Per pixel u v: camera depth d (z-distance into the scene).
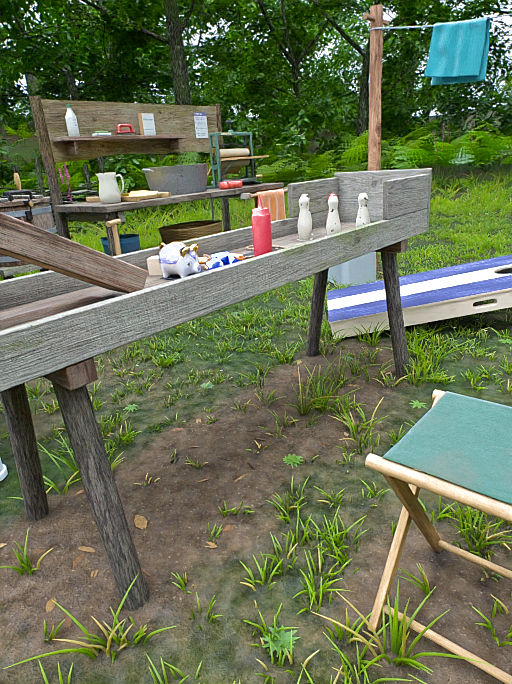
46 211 2.791
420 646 0.940
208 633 0.997
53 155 3.316
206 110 4.251
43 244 0.954
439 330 2.550
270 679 0.900
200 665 0.921
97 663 0.954
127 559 1.036
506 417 0.913
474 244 4.528
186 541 1.246
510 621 0.975
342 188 2.192
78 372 0.896
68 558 1.220
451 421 0.916
